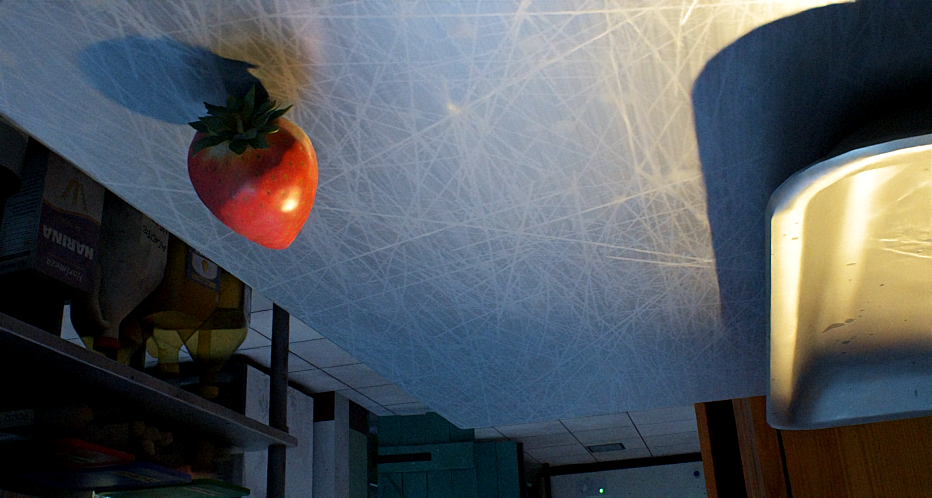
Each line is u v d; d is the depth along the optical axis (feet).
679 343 1.074
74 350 4.304
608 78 0.553
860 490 3.079
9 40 0.490
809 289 0.804
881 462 3.092
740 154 0.650
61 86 0.532
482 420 1.401
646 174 0.672
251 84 0.541
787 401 1.095
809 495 3.120
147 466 5.180
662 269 0.850
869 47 0.534
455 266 0.820
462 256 0.799
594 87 0.562
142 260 5.319
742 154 0.650
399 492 12.920
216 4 0.472
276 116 0.527
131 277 5.277
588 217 0.737
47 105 0.550
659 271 0.855
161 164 0.624
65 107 0.553
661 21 0.503
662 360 1.138
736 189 0.702
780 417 1.173
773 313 0.776
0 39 0.488
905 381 1.204
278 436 6.181
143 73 0.525
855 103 0.592
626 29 0.509
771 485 3.197
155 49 0.505
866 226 0.771
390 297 0.885
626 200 0.711
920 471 3.047
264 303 9.030
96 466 5.063
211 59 0.516
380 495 12.924
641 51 0.529
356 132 0.598
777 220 0.597
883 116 0.588
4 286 6.580
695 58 0.537
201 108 0.562
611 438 16.145
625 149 0.636
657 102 0.581
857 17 0.506
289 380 11.666
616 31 0.510
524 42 0.516
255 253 0.772
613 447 16.894
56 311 6.945
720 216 0.747
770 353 0.891
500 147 0.625
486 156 0.636
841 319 1.008
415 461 12.993
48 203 4.754
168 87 0.539
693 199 0.715
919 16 0.507
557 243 0.782
